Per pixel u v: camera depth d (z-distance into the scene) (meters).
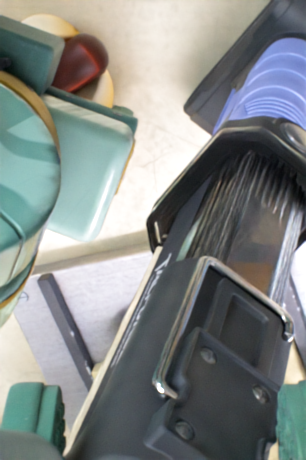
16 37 0.379
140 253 0.554
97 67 0.468
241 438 0.205
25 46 0.380
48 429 0.189
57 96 0.408
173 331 0.218
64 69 0.473
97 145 0.382
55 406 0.196
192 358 0.213
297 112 0.372
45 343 0.601
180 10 0.494
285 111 0.368
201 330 0.220
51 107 0.383
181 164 0.535
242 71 0.461
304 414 0.193
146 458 0.191
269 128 0.321
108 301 0.574
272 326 0.243
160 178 0.543
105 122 0.391
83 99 0.420
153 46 0.506
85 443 0.202
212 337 0.221
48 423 0.191
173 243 0.304
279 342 0.246
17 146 0.291
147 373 0.214
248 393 0.217
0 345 0.629
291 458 0.192
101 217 0.393
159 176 0.542
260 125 0.321
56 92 0.414
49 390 0.201
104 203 0.390
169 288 0.245
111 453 0.193
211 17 0.492
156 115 0.525
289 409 0.195
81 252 0.579
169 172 0.540
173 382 0.207
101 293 0.573
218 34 0.495
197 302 0.238
